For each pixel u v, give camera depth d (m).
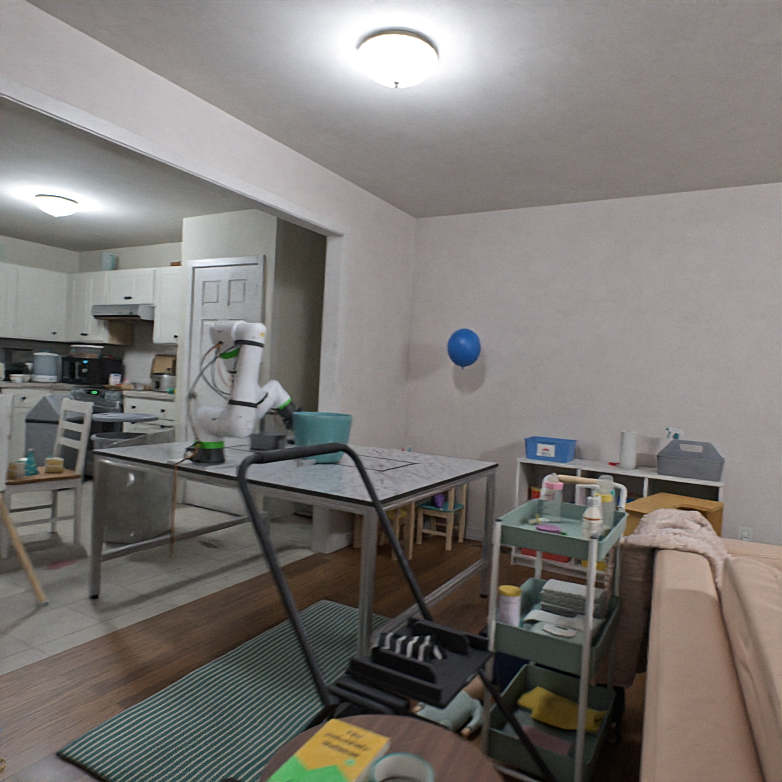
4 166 3.846
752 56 2.129
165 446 3.127
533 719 1.880
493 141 3.013
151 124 2.493
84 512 4.492
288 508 4.763
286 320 4.600
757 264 3.426
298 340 4.742
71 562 3.381
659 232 3.692
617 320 3.818
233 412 2.516
